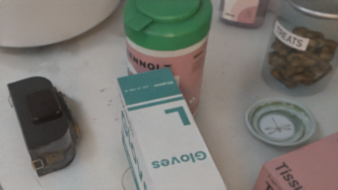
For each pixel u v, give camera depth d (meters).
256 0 0.649
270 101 0.570
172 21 0.445
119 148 0.568
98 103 0.625
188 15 0.446
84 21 0.659
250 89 0.614
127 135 0.491
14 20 0.616
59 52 0.709
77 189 0.532
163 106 0.438
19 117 0.535
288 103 0.565
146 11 0.450
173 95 0.446
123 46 0.704
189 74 0.499
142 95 0.450
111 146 0.571
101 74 0.665
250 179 0.518
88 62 0.686
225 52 0.671
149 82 0.462
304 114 0.552
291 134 0.545
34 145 0.503
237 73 0.638
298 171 0.436
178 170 0.385
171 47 0.455
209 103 0.604
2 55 0.719
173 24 0.445
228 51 0.671
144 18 0.449
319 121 0.565
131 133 0.449
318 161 0.441
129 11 0.468
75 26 0.658
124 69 0.667
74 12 0.631
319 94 0.596
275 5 0.711
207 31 0.465
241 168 0.530
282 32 0.538
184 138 0.408
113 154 0.562
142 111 0.436
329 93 0.595
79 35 0.734
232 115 0.586
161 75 0.467
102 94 0.636
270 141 0.522
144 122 0.426
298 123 0.553
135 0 0.480
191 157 0.393
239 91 0.614
